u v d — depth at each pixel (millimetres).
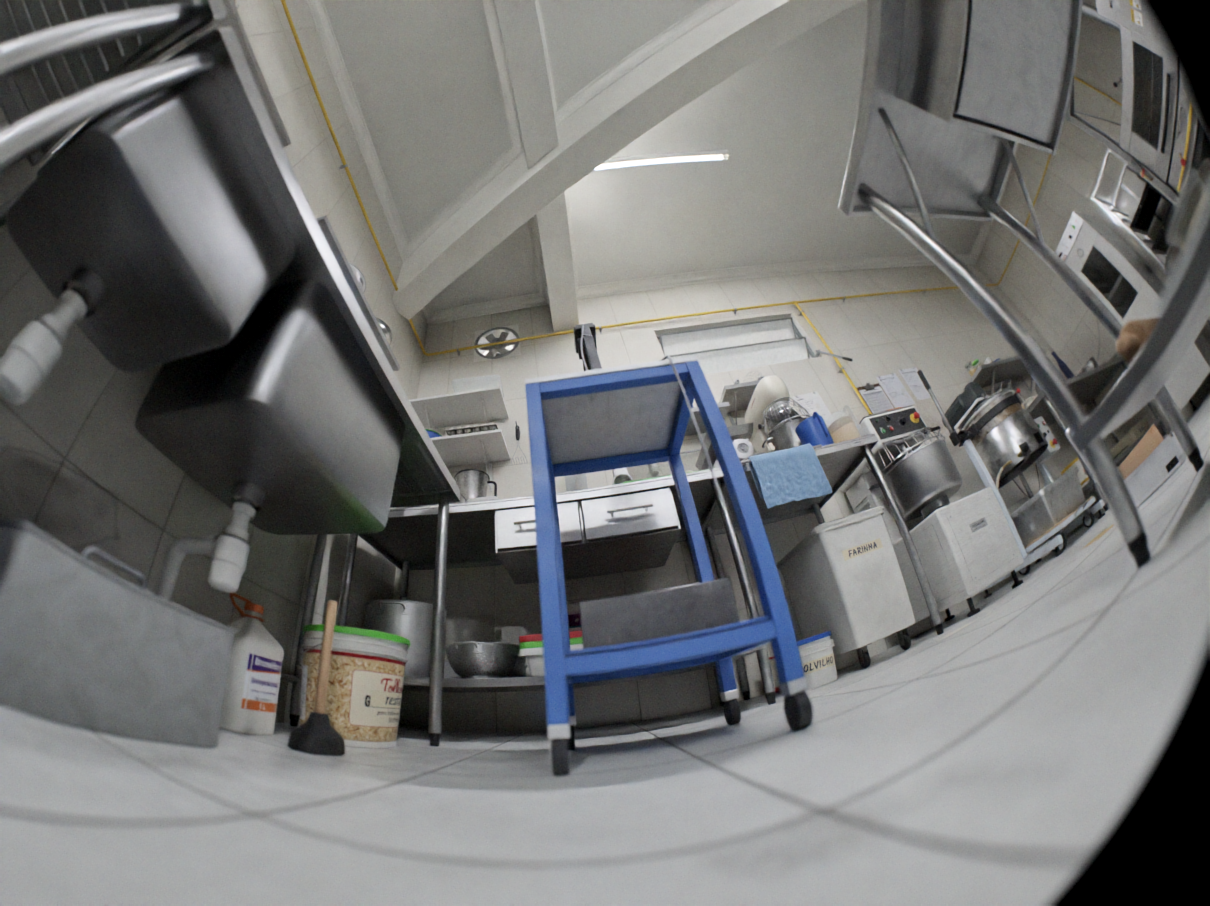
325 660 743
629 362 2855
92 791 122
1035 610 310
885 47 410
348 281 1640
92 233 421
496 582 2049
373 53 2022
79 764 151
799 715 449
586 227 3004
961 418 1588
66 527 564
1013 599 573
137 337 577
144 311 538
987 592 1127
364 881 138
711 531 1892
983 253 2593
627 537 1422
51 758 130
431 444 1286
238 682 682
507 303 3501
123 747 249
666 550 1563
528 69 1824
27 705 183
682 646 592
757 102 2175
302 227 741
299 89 1672
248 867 119
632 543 1471
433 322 3580
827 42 1734
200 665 456
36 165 492
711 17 1739
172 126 432
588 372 1033
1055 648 133
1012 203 1986
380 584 1975
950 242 2719
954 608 1238
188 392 674
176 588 826
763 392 1950
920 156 551
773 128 2298
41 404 550
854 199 637
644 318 3118
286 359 703
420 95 2255
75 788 112
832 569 1179
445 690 1483
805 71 1934
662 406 1127
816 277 3064
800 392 2379
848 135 2215
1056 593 294
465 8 1850
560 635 649
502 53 2019
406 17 1869
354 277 1647
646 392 1081
